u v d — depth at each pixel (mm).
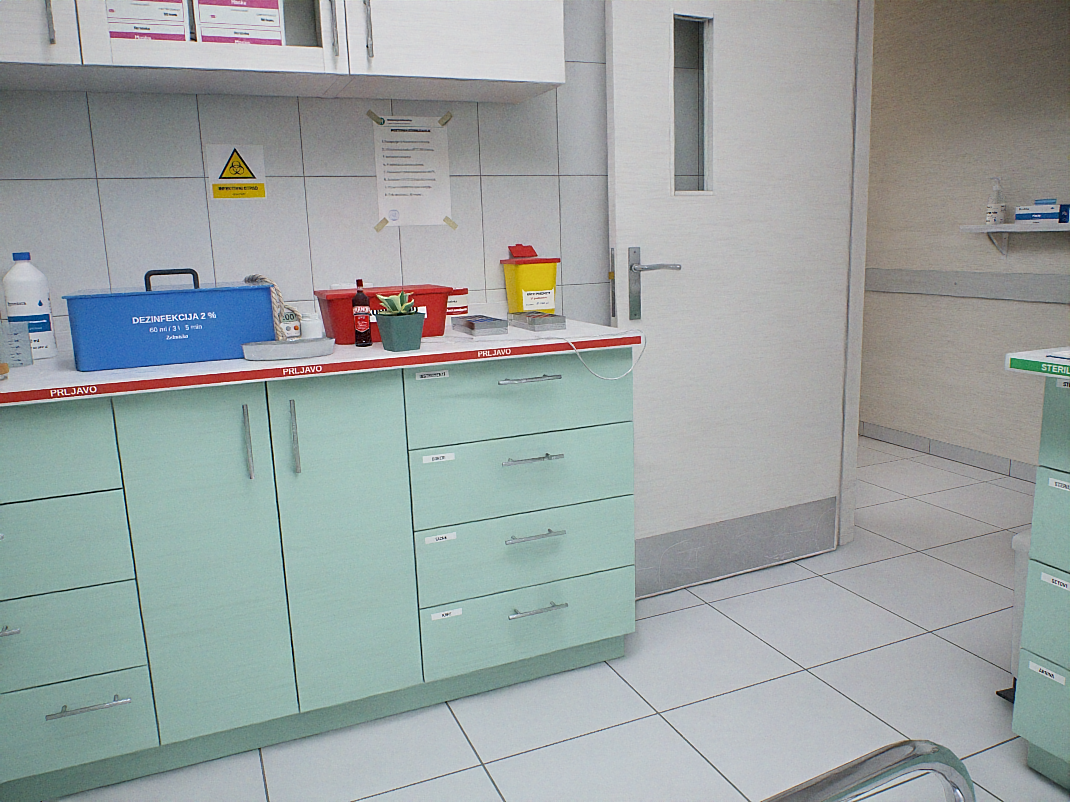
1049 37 3317
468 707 2023
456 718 1979
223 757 1849
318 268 2238
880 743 1820
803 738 1850
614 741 1866
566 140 2460
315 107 2165
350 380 1761
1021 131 3478
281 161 2155
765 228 2551
